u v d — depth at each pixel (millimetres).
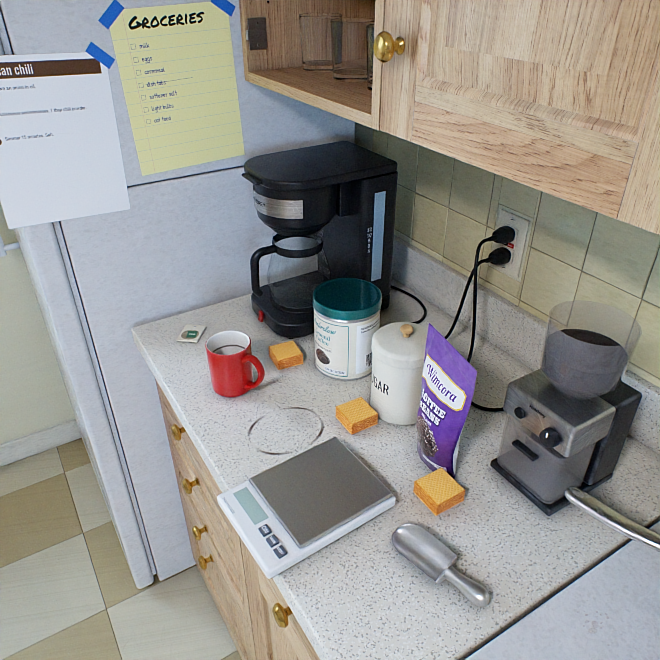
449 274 1226
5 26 911
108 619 1637
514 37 567
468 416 992
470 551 770
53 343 1643
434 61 675
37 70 943
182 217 1196
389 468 893
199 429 967
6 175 991
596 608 697
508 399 807
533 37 549
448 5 627
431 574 737
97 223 1111
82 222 1095
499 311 1129
